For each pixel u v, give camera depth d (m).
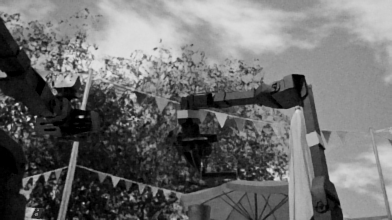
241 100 1.004
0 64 0.654
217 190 5.076
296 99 0.931
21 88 0.689
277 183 5.114
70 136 0.898
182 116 1.104
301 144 3.427
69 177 4.207
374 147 5.939
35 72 0.707
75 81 0.851
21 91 0.696
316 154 0.806
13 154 0.575
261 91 0.925
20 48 0.653
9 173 0.576
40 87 0.723
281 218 6.748
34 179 8.197
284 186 4.914
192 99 1.083
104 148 12.764
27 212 0.882
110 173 12.577
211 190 5.175
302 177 3.256
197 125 1.110
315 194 0.739
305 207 3.137
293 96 0.919
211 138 1.139
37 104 0.722
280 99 0.930
